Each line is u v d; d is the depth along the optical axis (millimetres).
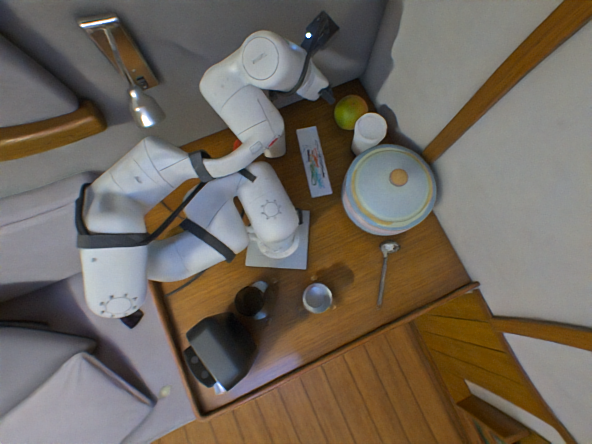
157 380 1113
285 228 627
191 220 613
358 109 941
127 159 467
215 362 629
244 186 640
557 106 501
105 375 1020
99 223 416
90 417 983
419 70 767
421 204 811
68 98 594
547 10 477
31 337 974
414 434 1522
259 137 471
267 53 431
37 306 1155
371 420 1530
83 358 1005
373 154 842
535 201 606
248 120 469
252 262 910
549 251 625
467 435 1493
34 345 975
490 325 922
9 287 1063
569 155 514
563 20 447
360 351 1597
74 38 546
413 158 844
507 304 819
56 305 1157
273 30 702
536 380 846
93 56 581
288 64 442
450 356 1315
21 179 802
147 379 1113
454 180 818
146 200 483
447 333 1247
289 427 1511
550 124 520
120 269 454
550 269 641
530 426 984
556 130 516
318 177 987
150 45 606
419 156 855
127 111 736
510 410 1042
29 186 836
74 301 1162
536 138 551
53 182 855
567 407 800
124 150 862
